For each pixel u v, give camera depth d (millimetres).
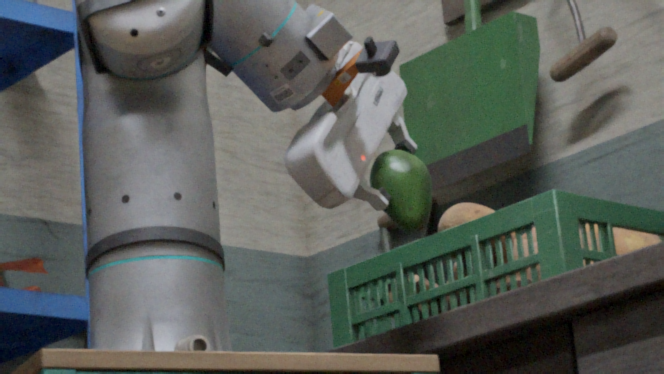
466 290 2223
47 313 2165
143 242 1623
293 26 1852
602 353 1815
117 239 1626
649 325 1774
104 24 1616
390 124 1956
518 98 2570
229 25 1833
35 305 2157
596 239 2223
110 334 1610
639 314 1786
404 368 1526
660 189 2485
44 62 2411
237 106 3028
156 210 1632
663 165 2487
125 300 1611
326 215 3013
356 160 1892
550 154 2649
